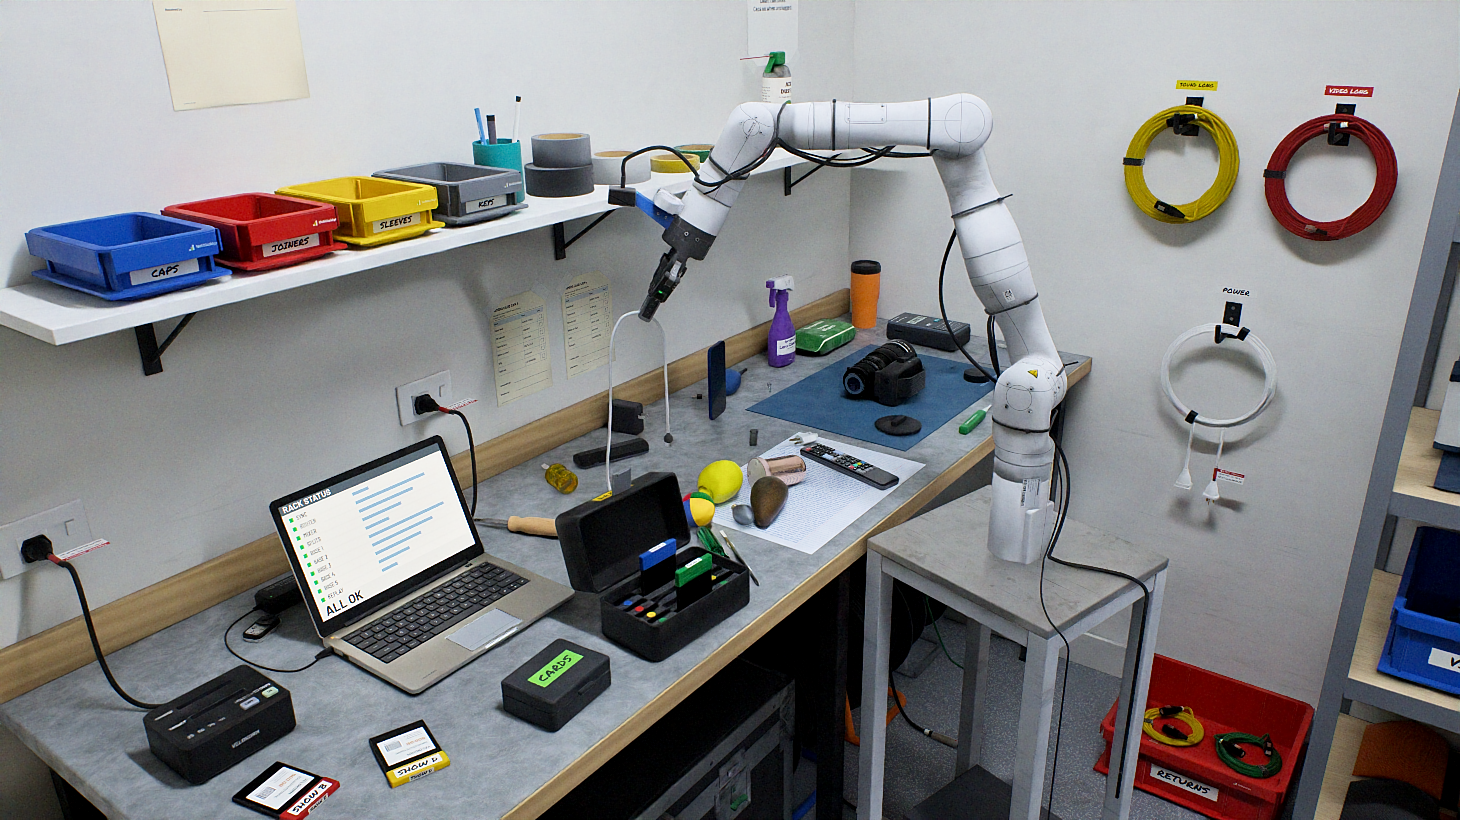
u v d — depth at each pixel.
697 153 2.197
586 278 2.198
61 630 1.474
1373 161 2.218
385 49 1.713
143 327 1.492
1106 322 2.660
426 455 1.717
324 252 1.451
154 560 1.583
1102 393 2.723
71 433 1.451
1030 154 2.644
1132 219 2.546
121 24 1.394
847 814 2.466
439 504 1.721
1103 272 2.626
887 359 2.441
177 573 1.616
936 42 2.700
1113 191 2.552
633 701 1.420
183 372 1.558
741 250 2.621
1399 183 2.203
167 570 1.603
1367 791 2.288
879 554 1.808
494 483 2.049
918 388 2.395
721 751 1.761
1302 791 2.193
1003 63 2.615
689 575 1.533
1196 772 2.415
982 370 1.723
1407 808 2.206
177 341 1.542
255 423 1.668
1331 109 2.235
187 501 1.605
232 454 1.648
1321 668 2.606
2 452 1.387
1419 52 2.116
